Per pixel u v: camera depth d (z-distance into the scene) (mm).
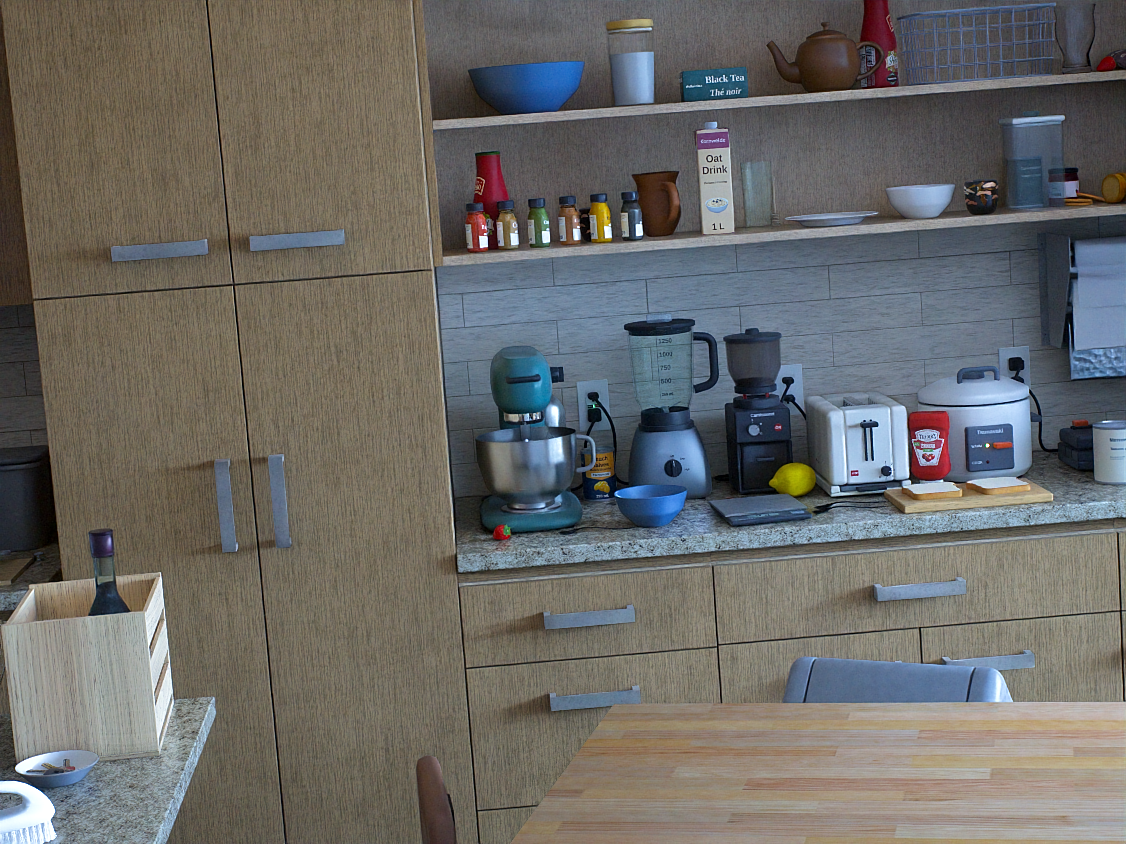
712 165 4396
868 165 4634
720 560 4114
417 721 4095
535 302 4639
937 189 4408
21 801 2670
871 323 4690
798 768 2529
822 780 2477
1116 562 4137
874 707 2763
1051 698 4166
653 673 4111
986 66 4621
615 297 4648
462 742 4106
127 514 4008
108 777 2747
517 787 4125
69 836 2517
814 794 2428
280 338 3981
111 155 3917
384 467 4025
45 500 4487
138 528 4012
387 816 4117
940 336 4704
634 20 4361
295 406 3999
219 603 4041
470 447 4673
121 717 2816
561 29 4555
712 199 4406
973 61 4618
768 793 2444
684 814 2391
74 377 3967
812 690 3301
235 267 3958
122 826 2540
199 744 2917
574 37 4559
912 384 4715
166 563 4025
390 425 4015
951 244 4678
